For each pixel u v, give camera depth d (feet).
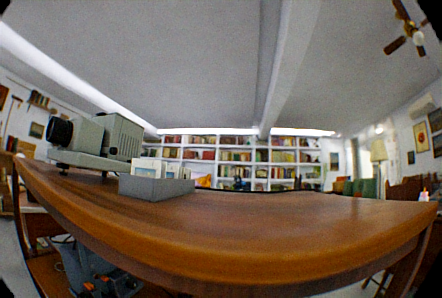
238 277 0.188
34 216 1.017
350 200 0.574
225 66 6.222
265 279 0.179
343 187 8.010
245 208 0.603
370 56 3.381
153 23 3.837
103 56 5.021
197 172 16.306
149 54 5.409
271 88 6.991
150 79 7.276
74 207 0.280
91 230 0.256
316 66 5.362
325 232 0.245
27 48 2.285
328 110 9.055
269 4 3.142
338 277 0.169
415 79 2.388
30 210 0.938
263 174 14.085
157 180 0.596
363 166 13.004
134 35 4.243
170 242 0.228
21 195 1.051
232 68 6.318
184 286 0.232
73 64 4.932
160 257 0.218
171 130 16.729
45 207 0.376
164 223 0.328
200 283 0.229
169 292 1.234
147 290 1.190
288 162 13.964
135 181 0.600
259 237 0.272
